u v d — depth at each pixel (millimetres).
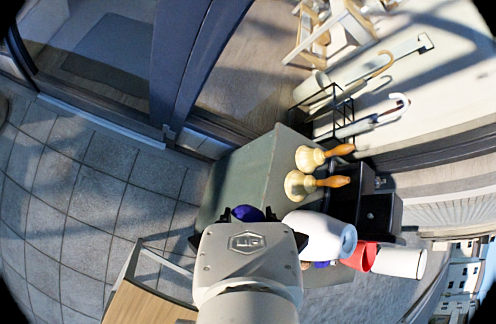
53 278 515
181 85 439
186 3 234
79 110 781
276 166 459
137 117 756
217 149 903
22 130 551
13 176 485
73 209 697
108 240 765
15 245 395
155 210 925
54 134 688
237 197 582
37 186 590
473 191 376
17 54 274
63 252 606
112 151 863
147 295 379
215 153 969
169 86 481
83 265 653
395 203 340
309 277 449
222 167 839
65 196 684
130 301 351
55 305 449
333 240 301
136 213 872
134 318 339
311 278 452
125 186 870
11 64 327
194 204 1034
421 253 1282
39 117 632
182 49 342
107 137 858
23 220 487
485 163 256
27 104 575
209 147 903
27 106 575
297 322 89
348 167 496
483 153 261
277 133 480
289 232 189
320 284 464
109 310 311
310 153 468
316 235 329
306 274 446
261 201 426
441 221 1379
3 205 392
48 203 616
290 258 148
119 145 887
